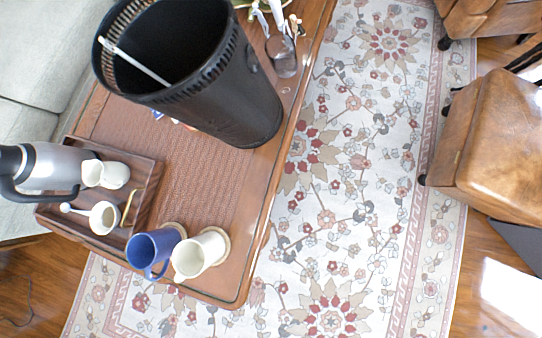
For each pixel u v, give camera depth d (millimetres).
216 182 533
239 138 443
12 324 836
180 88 222
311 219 982
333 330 859
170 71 376
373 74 1174
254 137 475
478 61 1207
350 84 1158
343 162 1050
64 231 486
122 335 832
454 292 893
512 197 599
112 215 476
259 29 653
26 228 732
